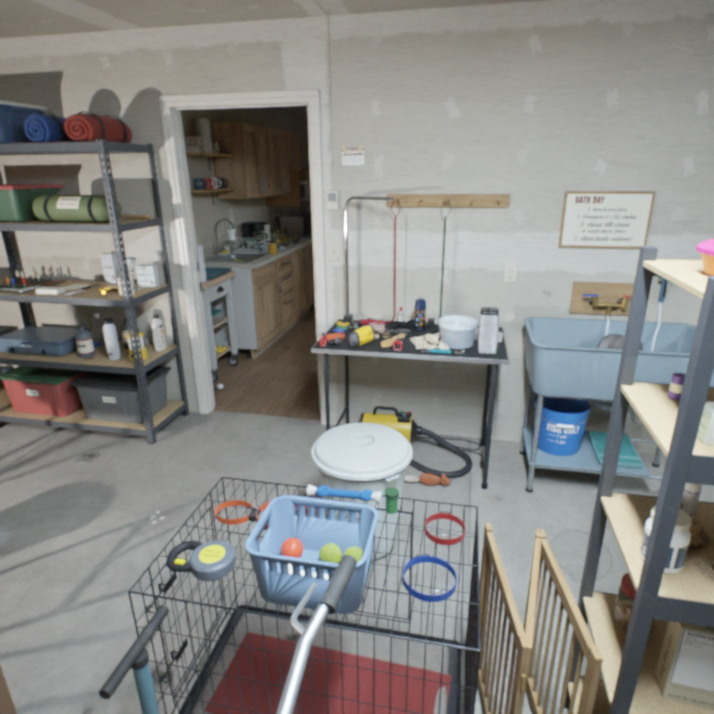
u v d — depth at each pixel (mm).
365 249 3072
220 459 3115
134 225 2978
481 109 2696
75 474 2971
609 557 2301
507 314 3031
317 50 2759
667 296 2820
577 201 2740
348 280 3080
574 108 2609
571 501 2692
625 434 2906
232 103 2935
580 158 2679
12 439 3370
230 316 4446
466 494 2758
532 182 2764
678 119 2535
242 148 4738
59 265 3543
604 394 2482
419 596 1304
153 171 3120
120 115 3099
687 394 890
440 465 3032
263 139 5194
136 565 2277
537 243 2864
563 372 2478
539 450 2833
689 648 1146
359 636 1860
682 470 933
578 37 2505
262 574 1260
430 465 3033
